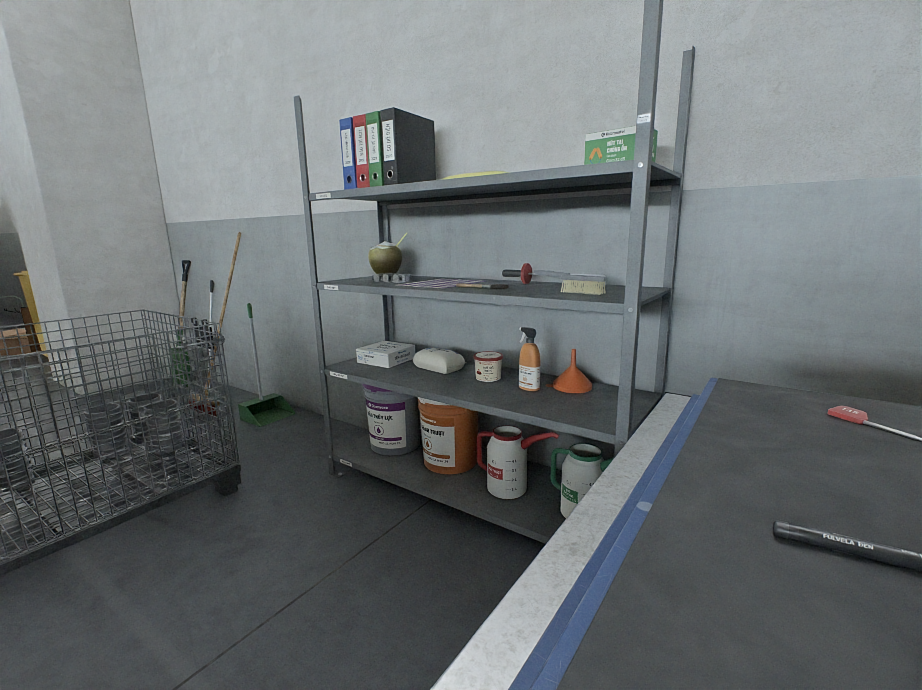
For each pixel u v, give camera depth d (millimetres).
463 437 2116
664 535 320
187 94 3374
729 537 317
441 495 1975
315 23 2515
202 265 3754
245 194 3211
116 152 3615
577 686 214
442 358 2124
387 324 2628
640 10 1624
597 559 336
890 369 1434
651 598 265
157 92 3610
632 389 1407
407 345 2394
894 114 1317
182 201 3730
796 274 1521
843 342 1487
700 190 1630
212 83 3169
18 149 3356
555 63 1828
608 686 214
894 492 367
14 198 3655
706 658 227
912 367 1404
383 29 2266
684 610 256
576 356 2030
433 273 2396
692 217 1662
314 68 2587
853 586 271
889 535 316
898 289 1386
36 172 3253
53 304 3631
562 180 1629
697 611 256
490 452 1929
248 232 3284
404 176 1977
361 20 2332
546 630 277
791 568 287
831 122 1397
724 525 330
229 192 3319
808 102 1418
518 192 1988
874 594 265
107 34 3481
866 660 225
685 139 1585
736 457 428
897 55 1290
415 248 2431
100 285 3635
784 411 534
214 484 2244
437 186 1657
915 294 1367
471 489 2018
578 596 302
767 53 1450
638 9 1627
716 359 1711
